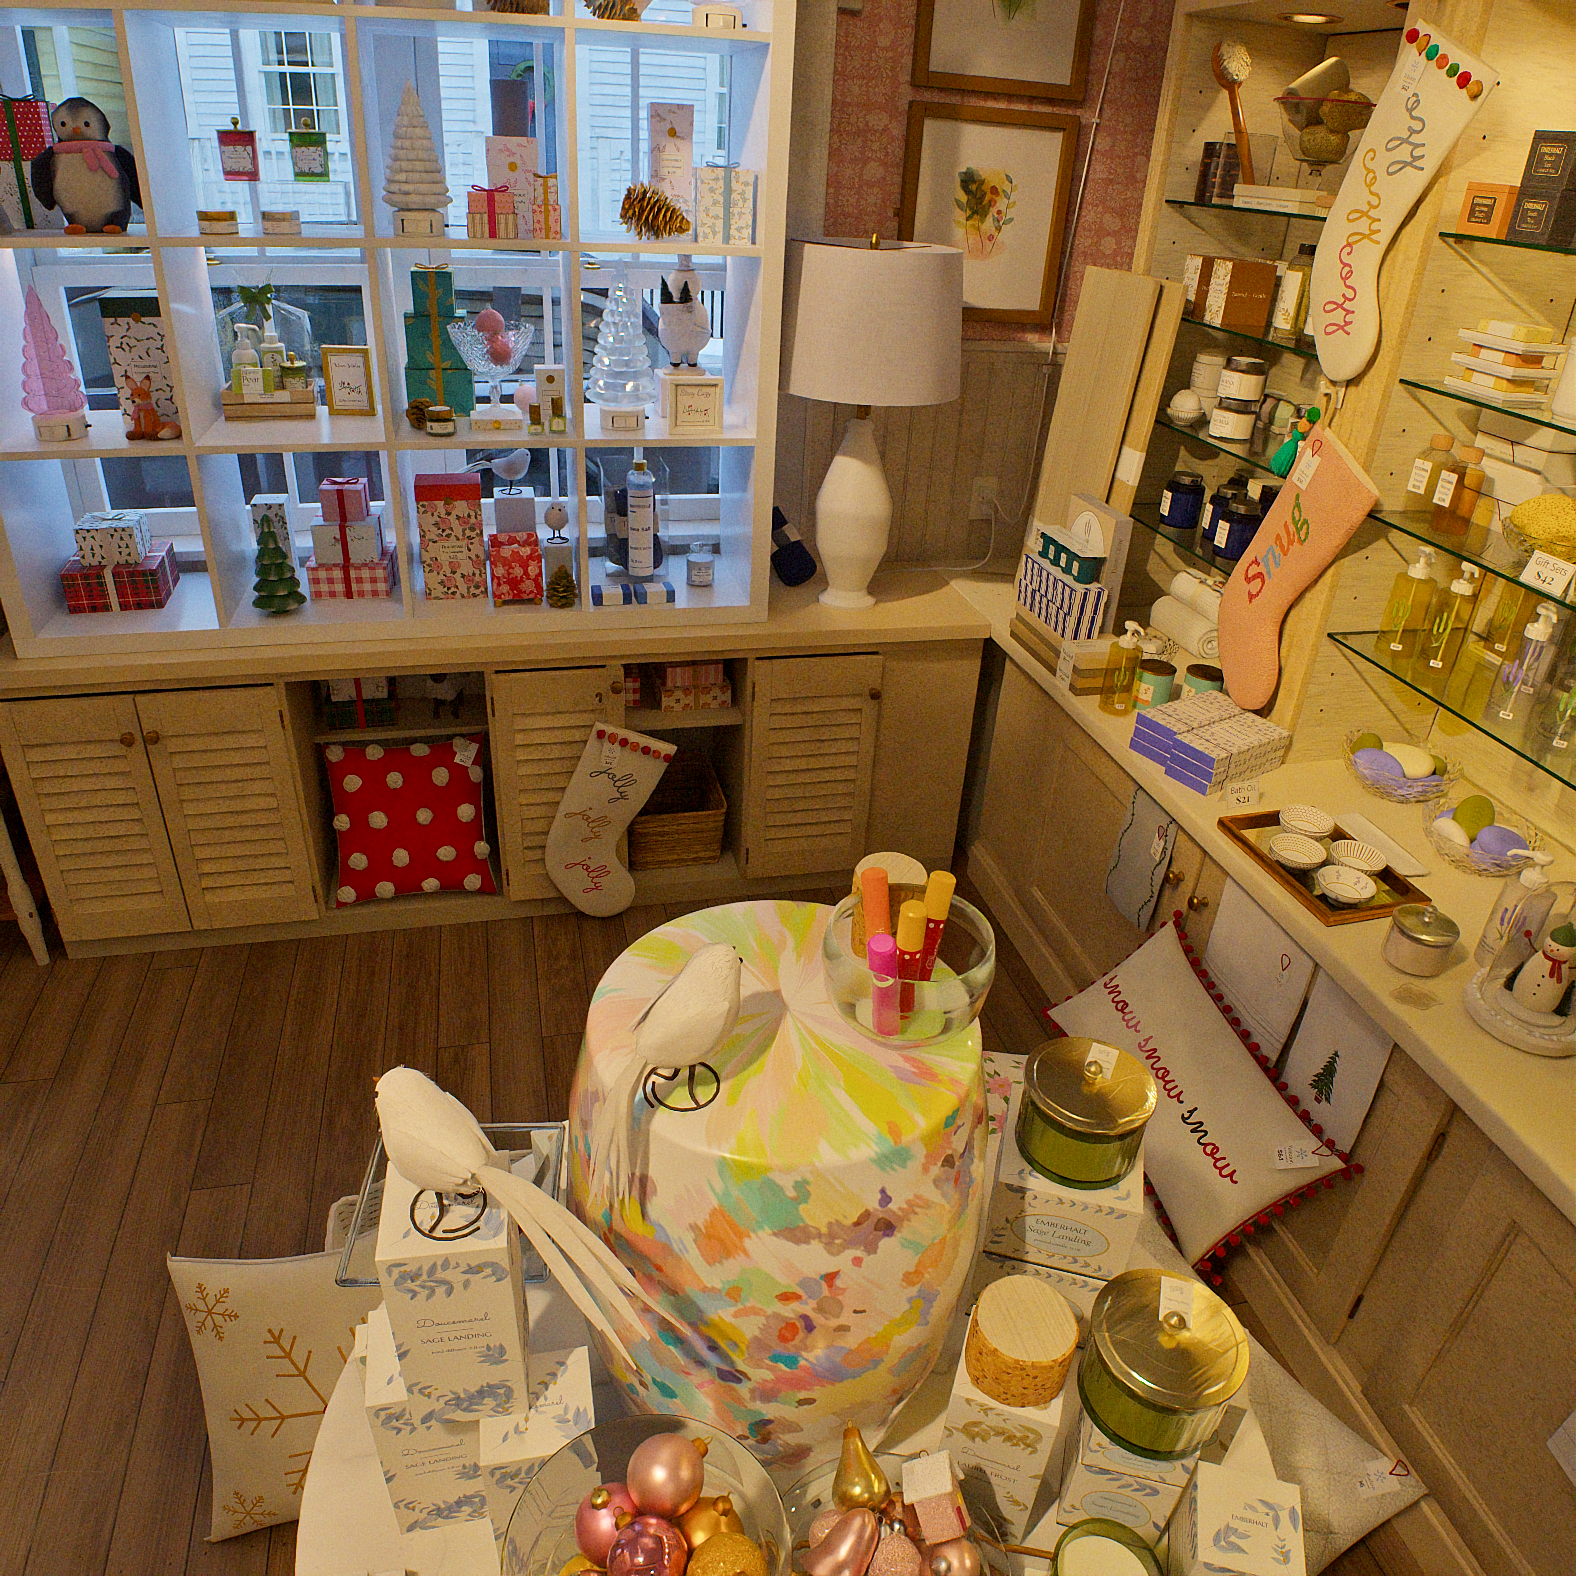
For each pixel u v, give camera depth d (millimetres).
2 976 2421
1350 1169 1629
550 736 2497
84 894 2400
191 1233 1887
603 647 2410
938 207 2544
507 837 2589
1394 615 1821
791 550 2757
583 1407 785
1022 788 2674
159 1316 1745
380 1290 1455
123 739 2224
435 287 2245
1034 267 2665
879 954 719
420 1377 736
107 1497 1493
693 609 2480
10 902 2415
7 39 2072
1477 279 1678
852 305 2185
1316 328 1834
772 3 1947
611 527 2582
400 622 2331
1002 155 2520
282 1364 1409
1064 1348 786
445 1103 682
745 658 2569
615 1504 659
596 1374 999
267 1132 2097
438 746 2655
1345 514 1789
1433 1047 1401
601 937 2684
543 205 2066
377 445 2152
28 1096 2125
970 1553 712
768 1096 739
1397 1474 1398
